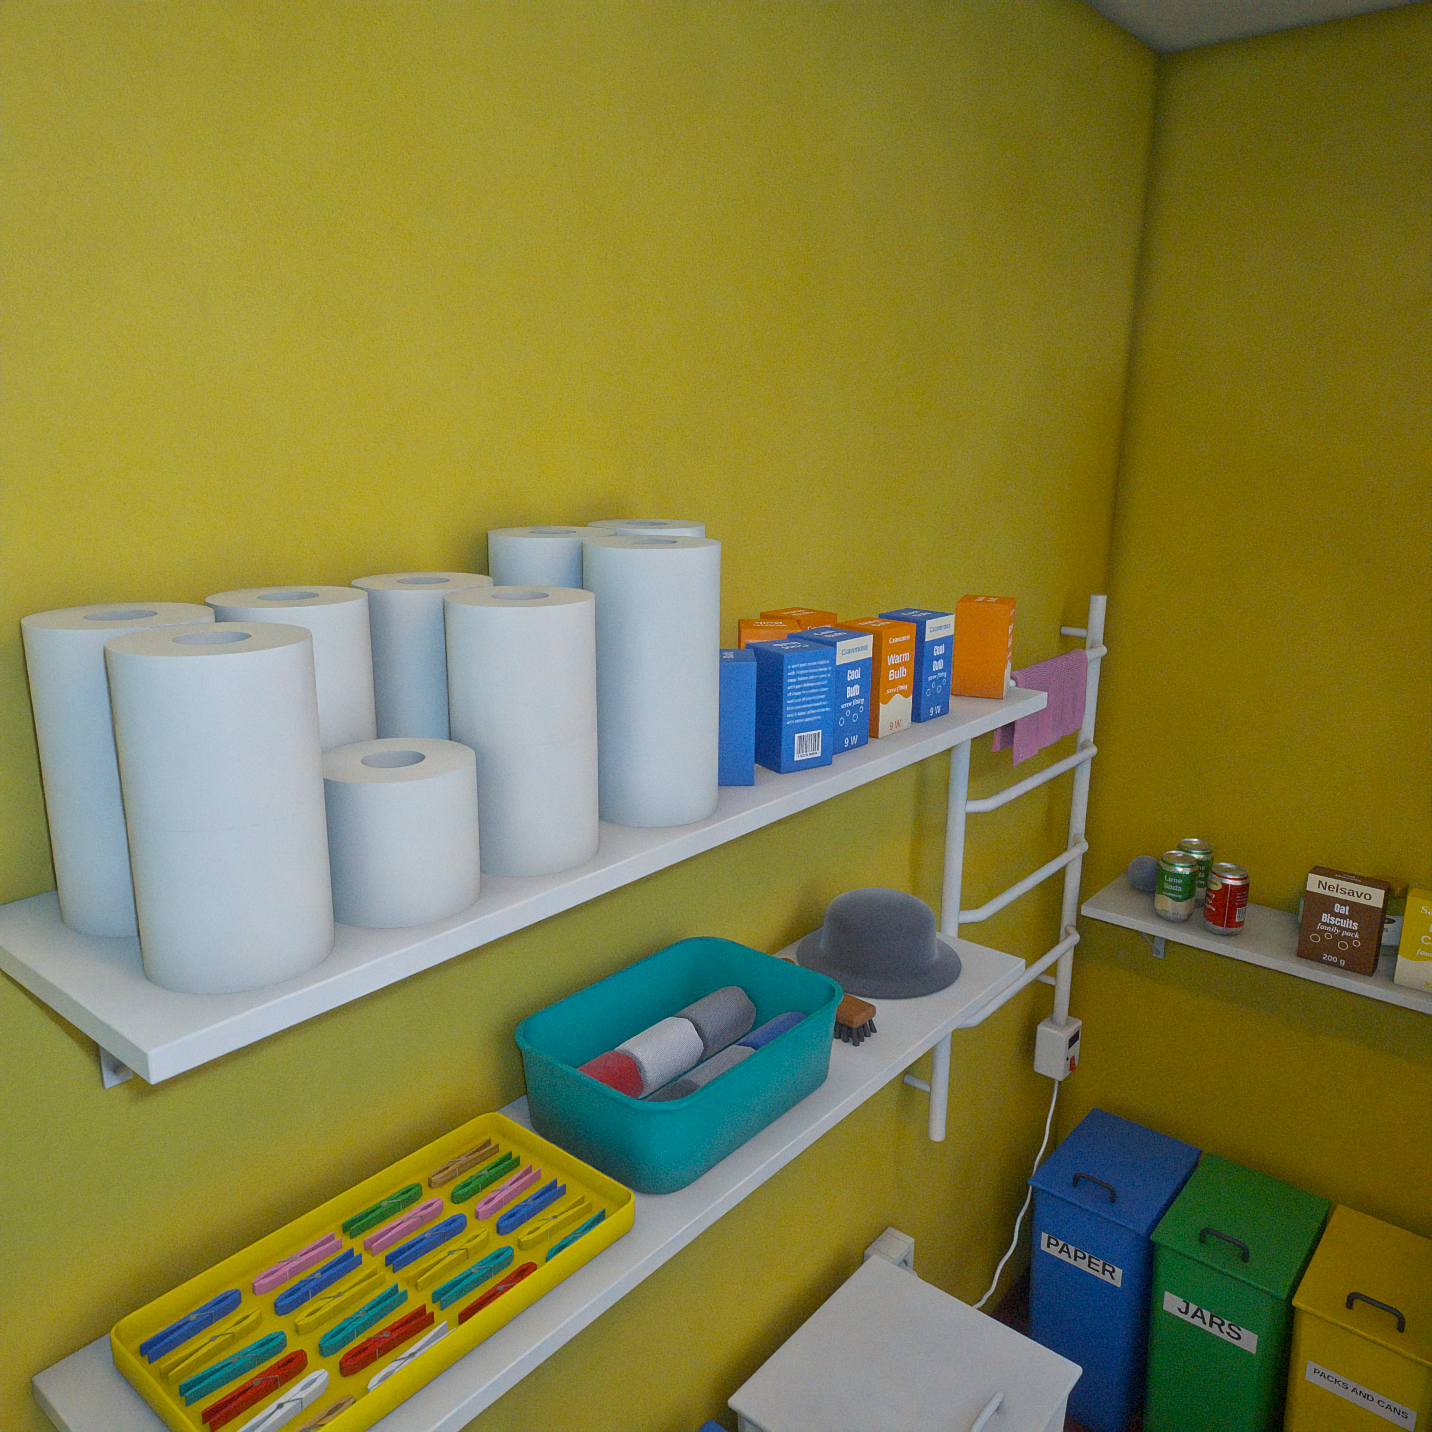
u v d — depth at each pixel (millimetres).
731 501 1295
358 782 720
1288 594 2007
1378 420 1876
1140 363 2096
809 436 1388
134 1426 805
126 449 789
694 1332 1518
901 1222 1959
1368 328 1862
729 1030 1254
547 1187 1029
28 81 712
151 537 811
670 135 1131
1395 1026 2026
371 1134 1049
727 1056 1159
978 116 1563
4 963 719
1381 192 1820
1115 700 2239
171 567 825
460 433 997
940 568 1691
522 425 1048
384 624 860
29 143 718
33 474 748
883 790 1670
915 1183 1977
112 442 781
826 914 1481
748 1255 1592
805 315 1343
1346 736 1990
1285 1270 1934
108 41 742
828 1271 1782
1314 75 1850
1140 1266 2056
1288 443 1965
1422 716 1912
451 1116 1121
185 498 825
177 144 783
